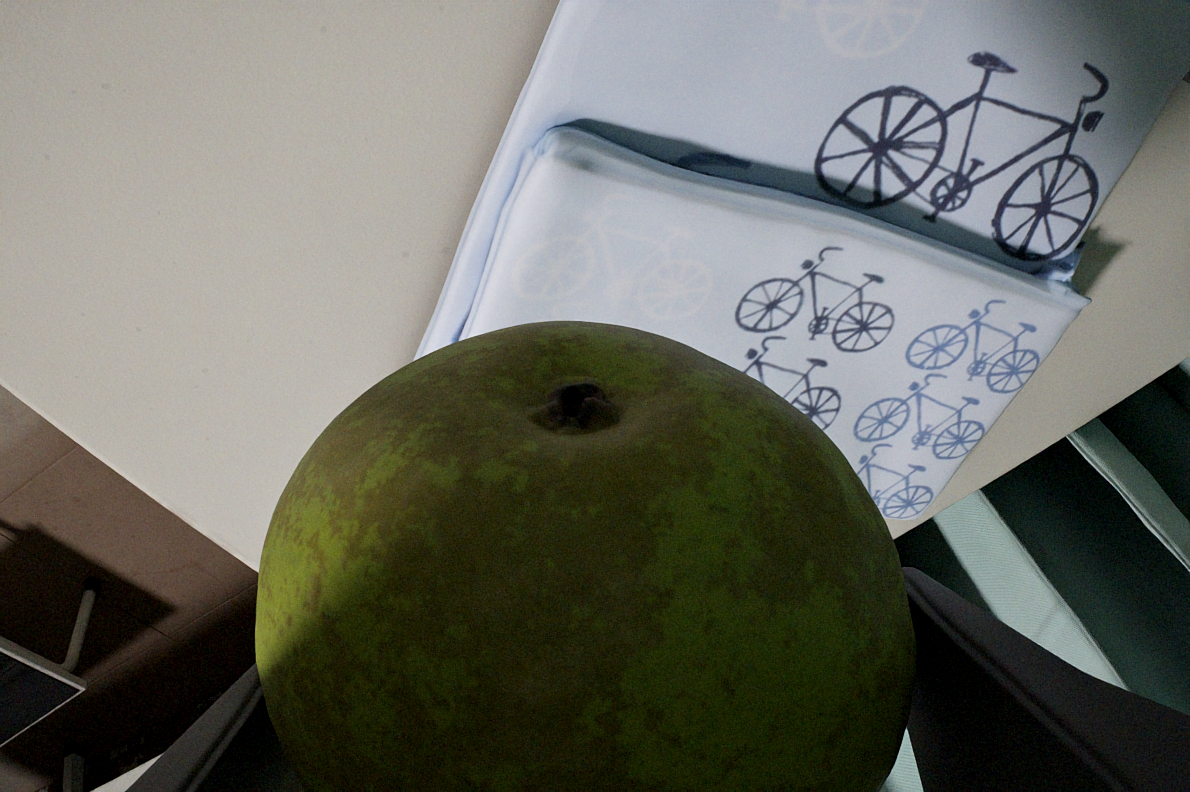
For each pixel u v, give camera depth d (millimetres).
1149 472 372
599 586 63
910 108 218
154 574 1446
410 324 230
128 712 1666
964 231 250
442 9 181
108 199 186
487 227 206
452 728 63
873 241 232
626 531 65
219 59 174
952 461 302
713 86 198
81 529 1342
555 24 180
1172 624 381
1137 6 209
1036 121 229
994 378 277
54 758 1706
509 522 65
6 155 172
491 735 62
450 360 80
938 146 229
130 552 1401
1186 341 330
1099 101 228
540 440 70
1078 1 205
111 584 1435
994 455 339
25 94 166
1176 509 338
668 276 222
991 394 282
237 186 193
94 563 1395
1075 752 57
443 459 69
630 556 64
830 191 232
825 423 275
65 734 1663
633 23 181
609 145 197
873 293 246
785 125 212
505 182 200
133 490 1323
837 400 271
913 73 210
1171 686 344
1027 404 324
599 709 62
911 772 336
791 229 222
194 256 201
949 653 78
